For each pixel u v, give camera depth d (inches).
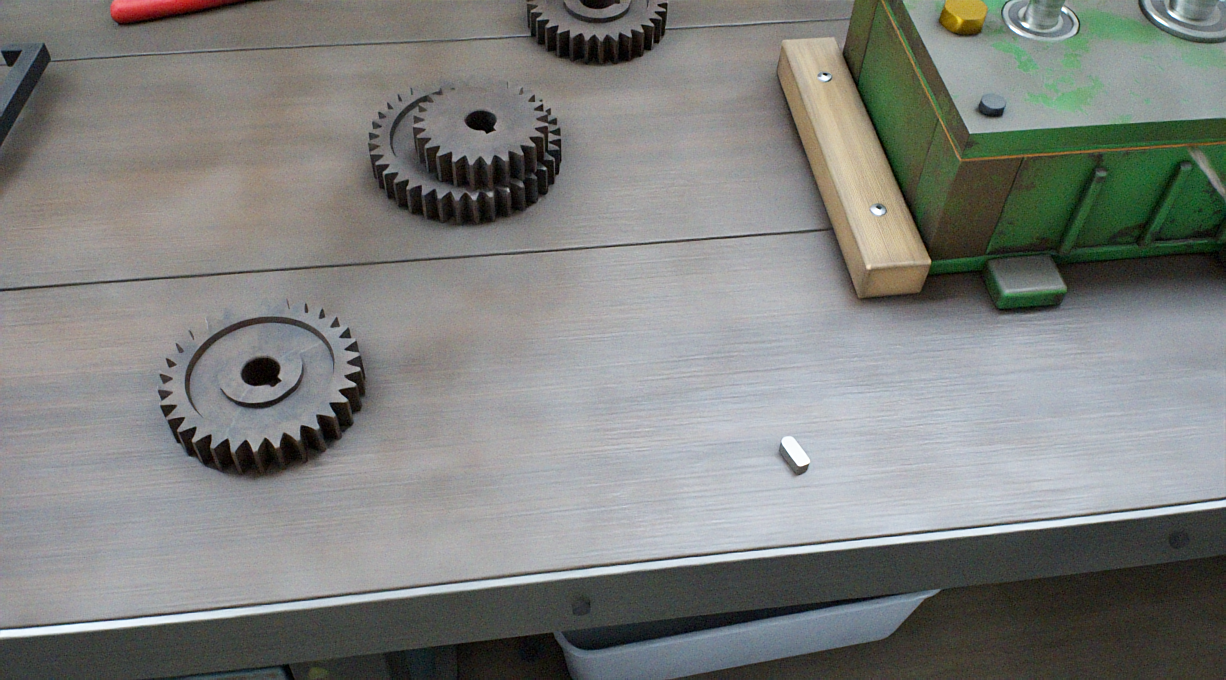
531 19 25.03
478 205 21.30
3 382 18.72
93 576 16.55
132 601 16.33
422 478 17.83
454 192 21.15
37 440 18.02
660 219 21.80
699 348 19.76
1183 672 42.89
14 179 21.82
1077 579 45.34
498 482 17.83
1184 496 18.16
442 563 16.90
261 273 20.50
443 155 20.90
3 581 16.42
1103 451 18.67
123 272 20.39
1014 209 19.95
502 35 25.38
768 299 20.56
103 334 19.46
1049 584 45.15
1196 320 20.61
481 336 19.75
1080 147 19.01
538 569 16.89
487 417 18.63
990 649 43.27
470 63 24.68
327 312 19.97
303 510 17.39
